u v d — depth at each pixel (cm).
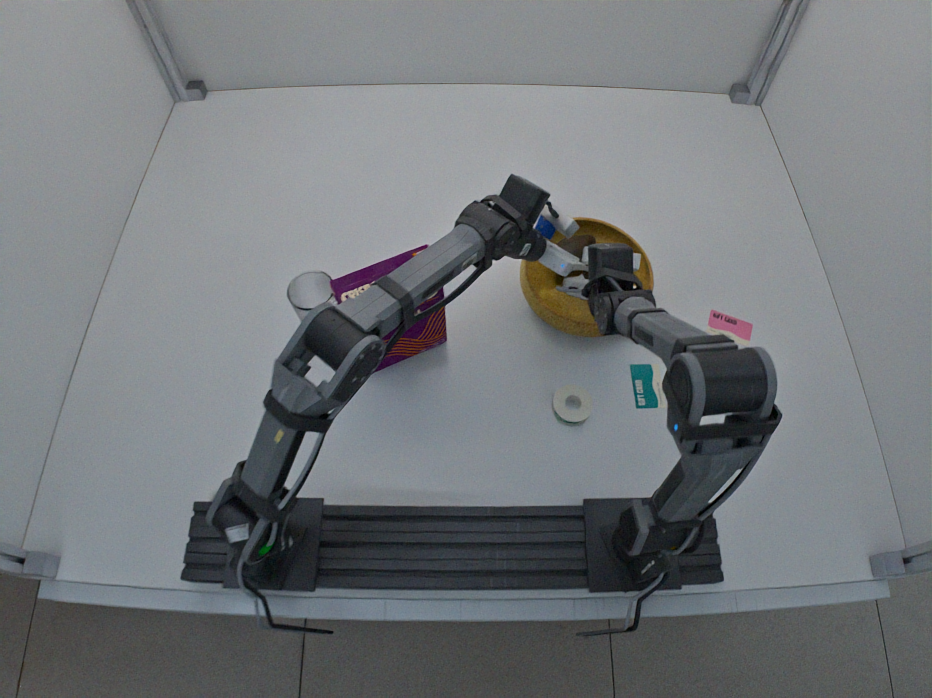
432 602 84.5
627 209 119.4
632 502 69.2
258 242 115.4
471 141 128.7
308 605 84.1
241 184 123.0
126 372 101.8
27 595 147.1
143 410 98.3
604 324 77.1
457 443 95.8
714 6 117.2
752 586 84.6
